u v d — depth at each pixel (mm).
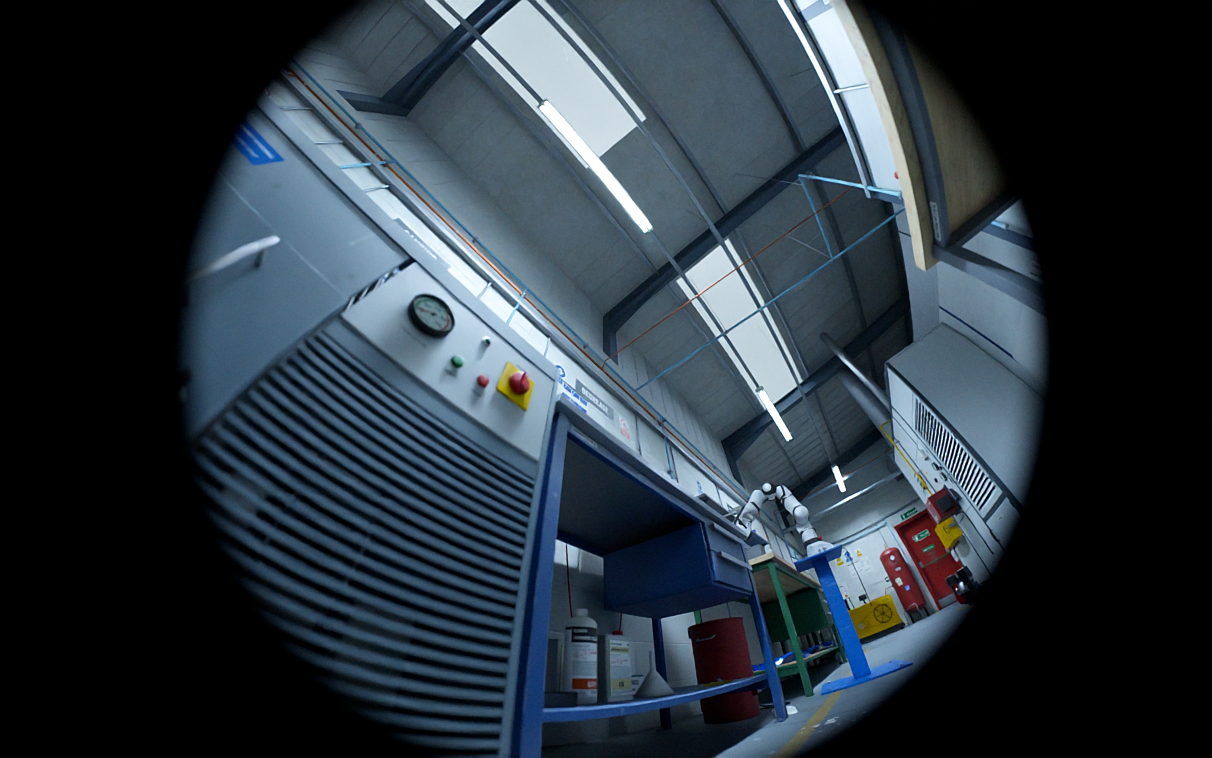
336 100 1626
